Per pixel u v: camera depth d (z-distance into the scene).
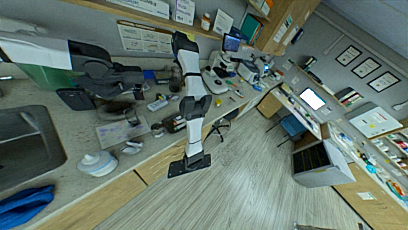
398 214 1.695
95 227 0.697
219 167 1.330
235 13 0.925
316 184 1.739
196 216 0.965
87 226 0.573
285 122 2.105
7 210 0.255
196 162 0.489
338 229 1.670
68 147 0.372
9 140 0.388
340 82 2.027
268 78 2.122
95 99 0.495
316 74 2.200
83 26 0.440
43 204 0.290
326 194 2.023
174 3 0.472
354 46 1.774
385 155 2.005
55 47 0.230
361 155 2.063
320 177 1.598
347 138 2.150
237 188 1.286
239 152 1.613
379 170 2.007
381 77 1.714
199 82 0.356
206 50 0.991
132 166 0.423
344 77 1.971
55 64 0.237
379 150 2.031
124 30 0.530
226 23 0.739
